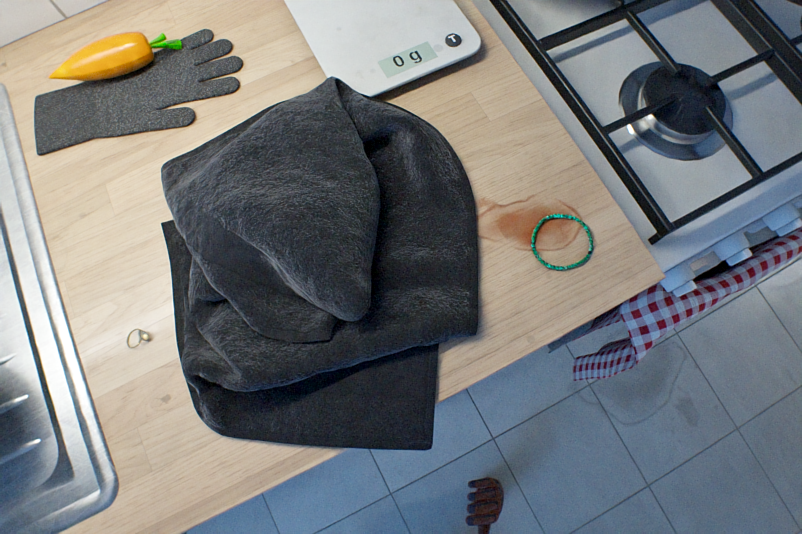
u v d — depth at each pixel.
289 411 0.422
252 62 0.535
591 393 1.295
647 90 0.541
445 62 0.510
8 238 0.474
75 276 0.464
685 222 0.475
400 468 1.245
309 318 0.429
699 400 1.285
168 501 0.404
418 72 0.506
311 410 0.422
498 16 0.602
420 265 0.452
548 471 1.238
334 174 0.445
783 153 0.544
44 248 0.469
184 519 0.400
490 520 1.040
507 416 1.280
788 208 0.560
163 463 0.413
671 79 0.543
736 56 0.584
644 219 0.521
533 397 1.294
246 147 0.449
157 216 0.481
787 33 0.595
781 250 0.642
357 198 0.439
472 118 0.510
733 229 0.517
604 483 1.227
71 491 0.404
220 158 0.447
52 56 0.543
